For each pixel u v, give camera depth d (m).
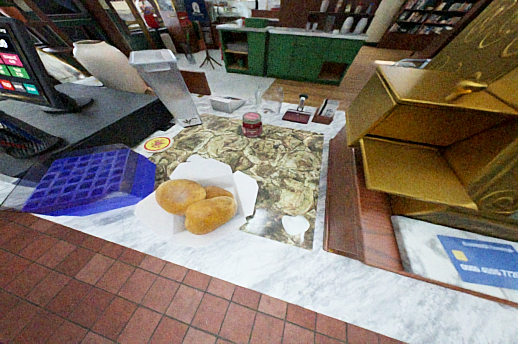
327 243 0.273
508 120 0.128
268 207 0.331
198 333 0.725
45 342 0.695
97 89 0.498
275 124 0.553
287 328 0.745
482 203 0.143
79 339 0.702
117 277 0.859
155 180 0.371
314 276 0.251
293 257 0.269
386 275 0.255
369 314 0.222
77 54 0.466
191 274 0.879
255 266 0.258
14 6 1.894
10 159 0.283
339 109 2.283
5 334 0.707
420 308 0.228
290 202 0.341
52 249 0.943
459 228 0.185
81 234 1.006
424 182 0.143
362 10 2.190
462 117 0.135
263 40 2.491
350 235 0.219
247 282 0.243
